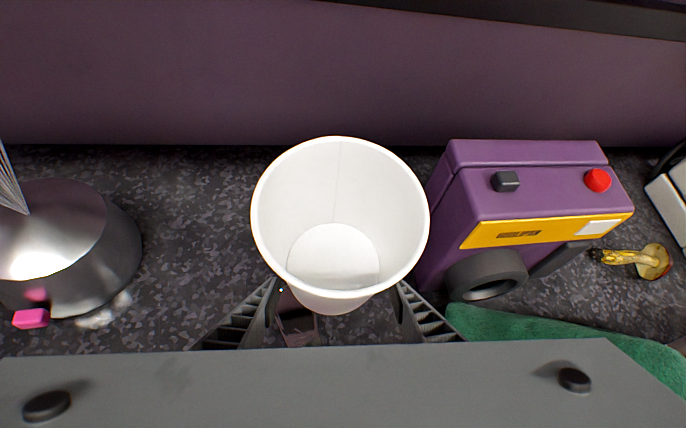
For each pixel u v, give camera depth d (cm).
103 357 7.8
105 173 30.4
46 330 24.0
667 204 41.4
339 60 29.4
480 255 25.8
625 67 36.0
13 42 23.8
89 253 22.4
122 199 29.6
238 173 33.2
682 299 37.0
